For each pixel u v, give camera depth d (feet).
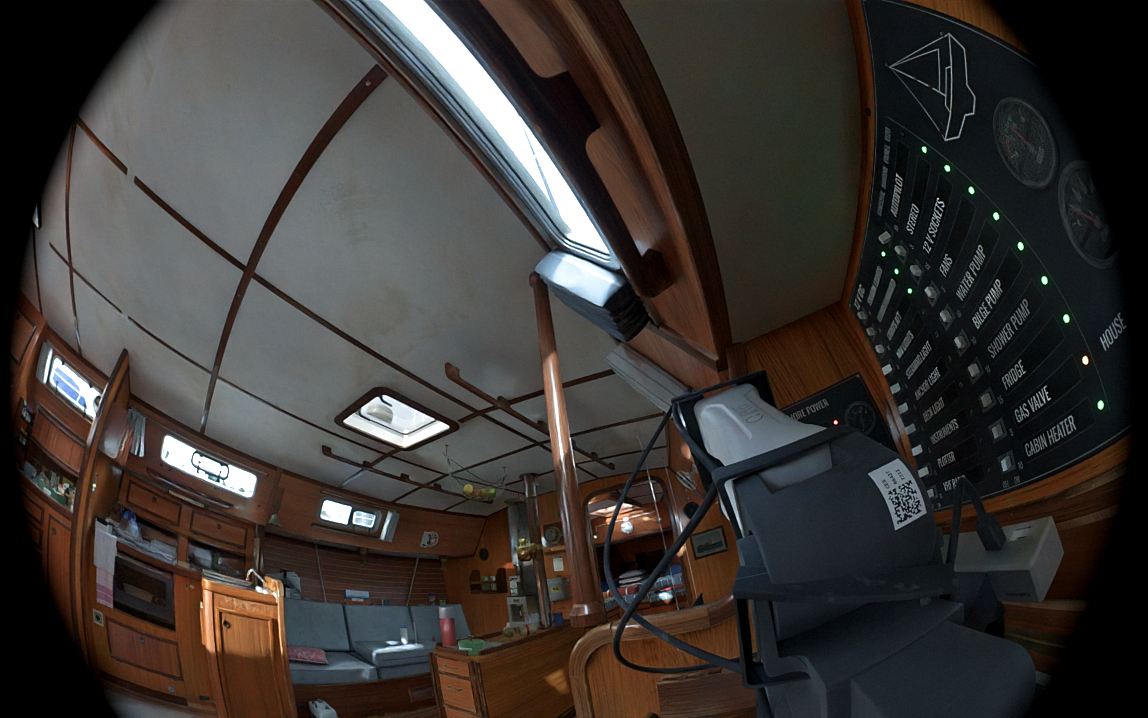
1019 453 0.246
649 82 0.597
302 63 0.858
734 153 0.783
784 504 0.313
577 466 8.432
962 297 0.452
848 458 0.327
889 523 0.211
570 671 1.287
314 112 1.221
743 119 0.679
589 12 0.423
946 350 0.593
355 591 7.380
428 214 2.217
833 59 0.424
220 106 0.744
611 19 0.441
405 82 1.207
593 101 0.742
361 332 3.366
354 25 0.699
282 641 2.902
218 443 4.285
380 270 2.647
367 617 6.616
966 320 0.457
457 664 3.846
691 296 1.447
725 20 0.414
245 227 1.777
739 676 0.884
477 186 2.059
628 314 1.971
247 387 3.649
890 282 0.858
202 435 3.921
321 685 3.256
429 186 1.999
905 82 0.266
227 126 0.926
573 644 5.902
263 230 1.876
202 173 1.099
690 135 0.738
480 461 7.263
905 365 0.893
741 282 1.284
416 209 2.158
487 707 3.296
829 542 0.240
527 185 1.797
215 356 2.906
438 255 2.599
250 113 0.962
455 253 2.601
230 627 2.152
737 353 1.638
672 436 6.324
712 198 0.930
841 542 0.232
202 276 1.927
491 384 4.609
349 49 0.925
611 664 1.254
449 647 4.075
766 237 1.078
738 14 0.389
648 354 3.097
